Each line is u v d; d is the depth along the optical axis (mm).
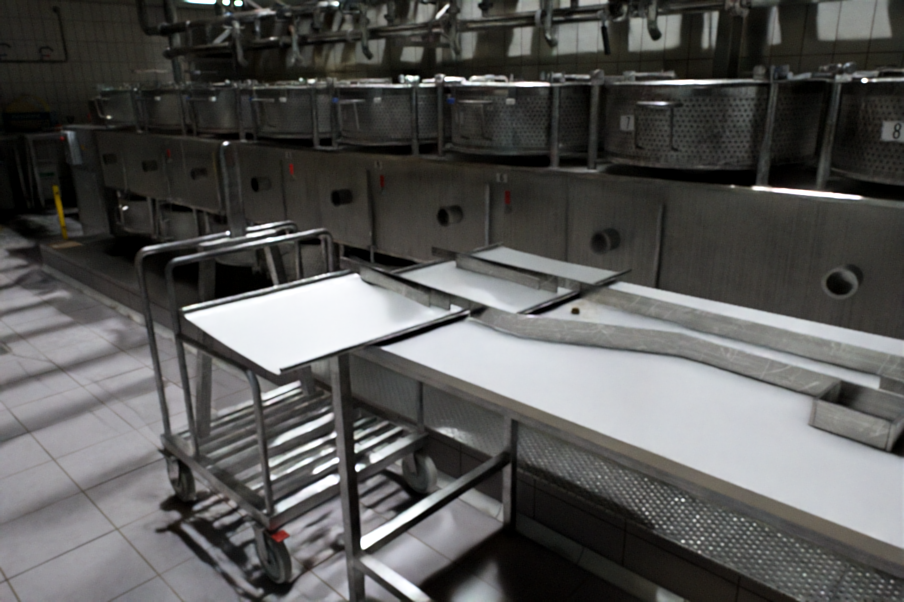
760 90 1782
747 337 1201
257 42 4534
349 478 1454
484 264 1607
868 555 722
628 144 1998
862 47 2553
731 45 2670
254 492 1855
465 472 2173
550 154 2256
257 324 1332
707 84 1791
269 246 2178
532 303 1425
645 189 2033
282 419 2270
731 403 984
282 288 1516
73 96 8597
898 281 1629
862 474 803
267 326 1322
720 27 2670
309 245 3371
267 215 3595
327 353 1139
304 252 3398
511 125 2289
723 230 1897
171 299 1877
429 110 2726
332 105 3009
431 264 1699
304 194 3305
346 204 3088
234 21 4615
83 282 4491
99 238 5137
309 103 3158
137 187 4723
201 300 2056
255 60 5417
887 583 1516
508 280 1549
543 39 3514
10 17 7943
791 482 790
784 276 1812
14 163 7928
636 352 1173
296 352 1190
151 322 2051
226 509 2151
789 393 1011
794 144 1862
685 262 2000
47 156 8520
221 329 1307
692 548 1640
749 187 1819
